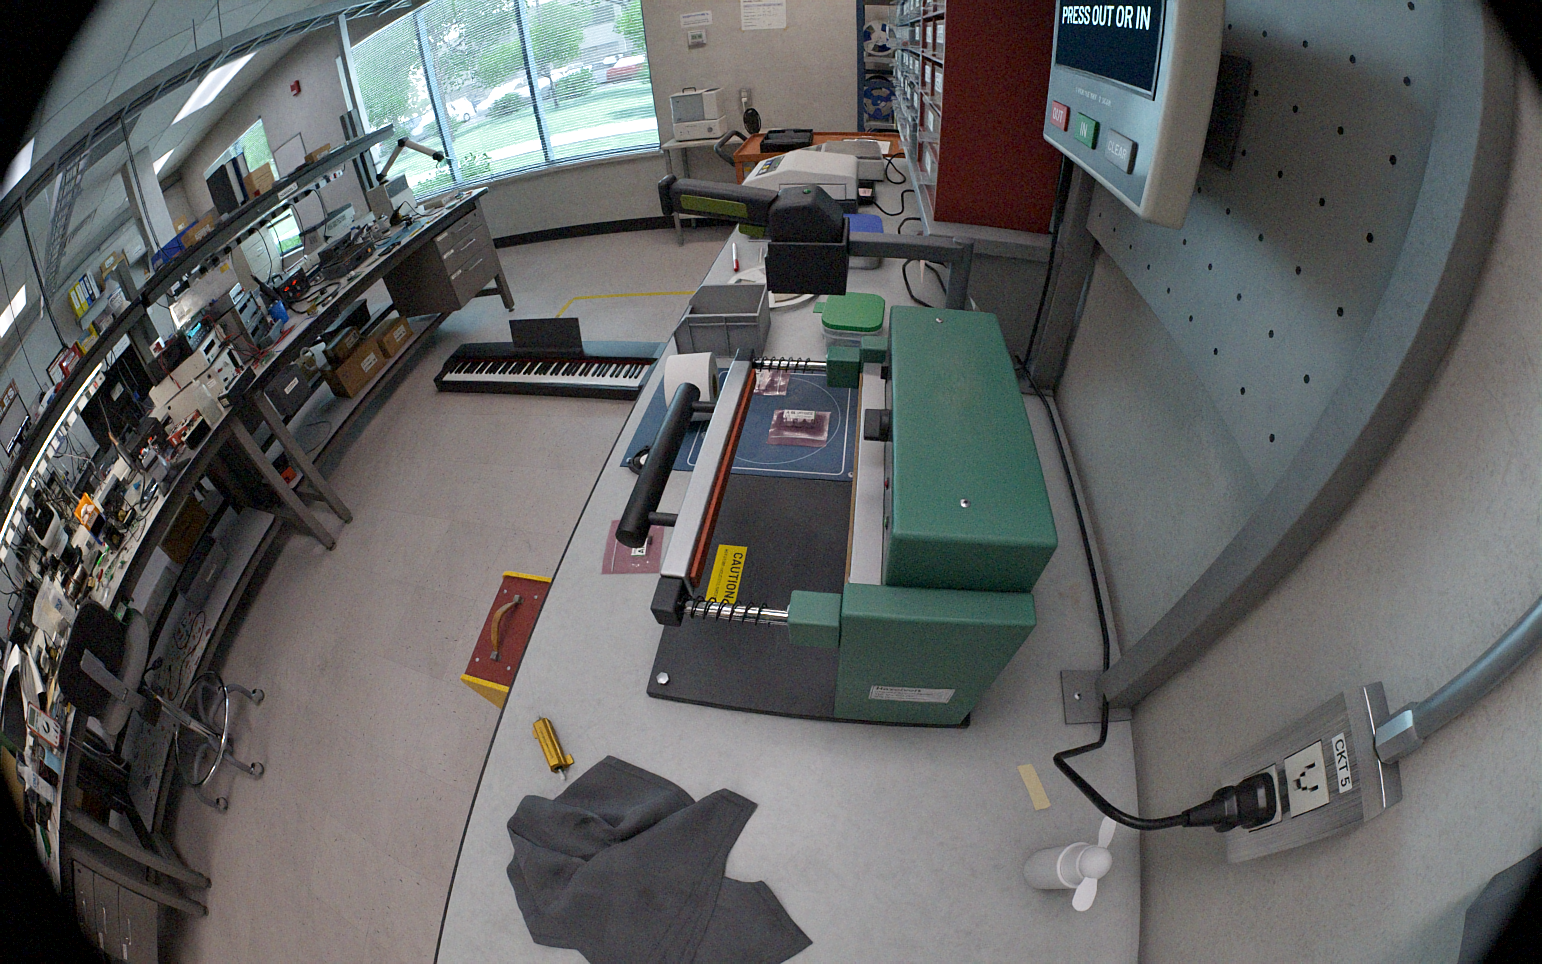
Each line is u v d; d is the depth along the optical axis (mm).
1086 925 275
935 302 891
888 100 2033
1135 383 476
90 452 1262
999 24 399
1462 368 89
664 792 380
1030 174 529
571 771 396
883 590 282
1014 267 588
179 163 2295
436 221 2016
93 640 394
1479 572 77
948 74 458
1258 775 175
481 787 377
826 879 334
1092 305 581
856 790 385
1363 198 124
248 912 585
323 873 817
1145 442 454
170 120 1173
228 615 1248
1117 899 285
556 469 1923
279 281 1580
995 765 387
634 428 696
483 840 342
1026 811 356
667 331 2543
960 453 287
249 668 1253
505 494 1847
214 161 2559
